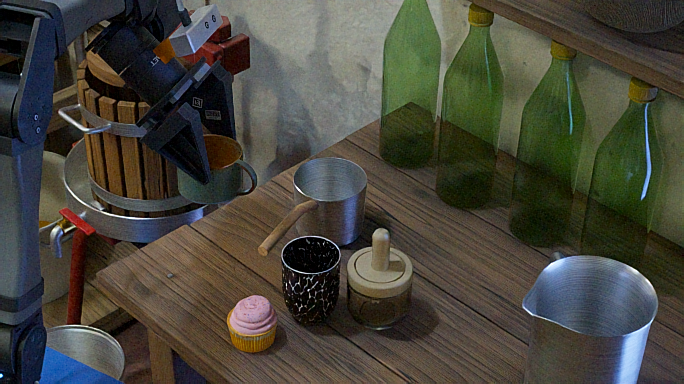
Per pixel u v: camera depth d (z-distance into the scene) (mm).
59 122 2224
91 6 1245
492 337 1488
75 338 2165
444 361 1453
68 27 1207
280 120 2245
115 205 1938
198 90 1455
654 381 1432
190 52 1329
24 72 1136
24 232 1207
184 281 1562
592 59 1638
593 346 1247
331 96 2098
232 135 1474
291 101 2193
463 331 1496
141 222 1891
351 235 1619
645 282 1307
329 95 2101
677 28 1392
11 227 1204
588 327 1393
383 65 1700
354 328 1497
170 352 1602
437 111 1914
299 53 2114
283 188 1734
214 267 1585
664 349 1476
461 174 1764
